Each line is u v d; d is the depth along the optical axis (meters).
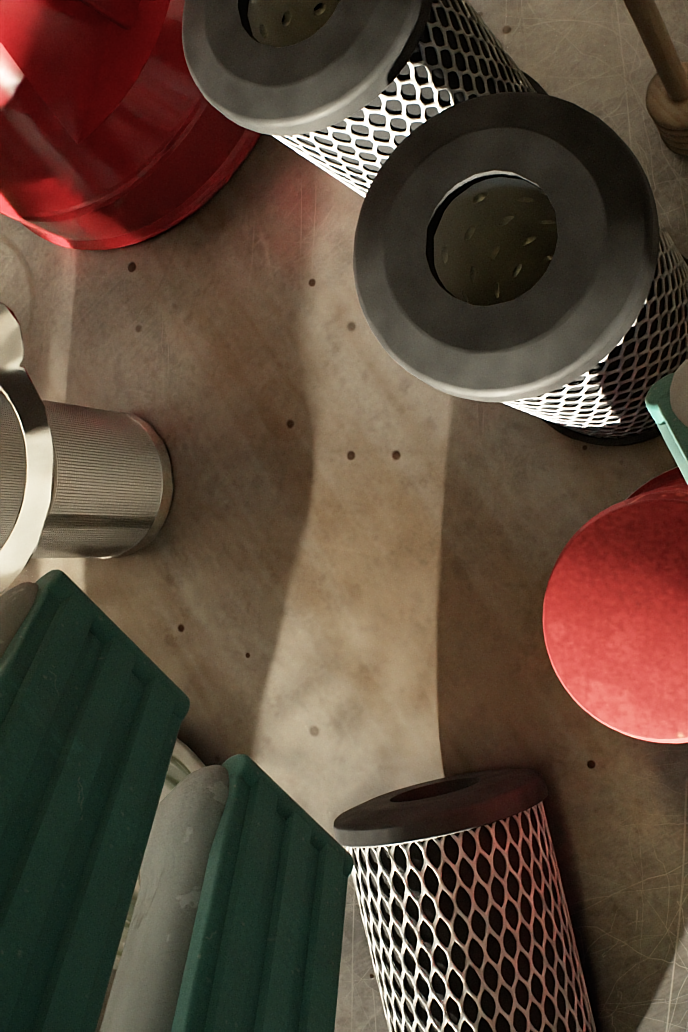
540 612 0.327
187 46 0.243
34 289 0.424
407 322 0.214
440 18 0.235
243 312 0.379
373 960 0.296
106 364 0.406
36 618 0.084
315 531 0.363
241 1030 0.080
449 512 0.342
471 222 0.229
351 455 0.358
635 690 0.206
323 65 0.225
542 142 0.202
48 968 0.067
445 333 0.210
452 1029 0.273
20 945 0.065
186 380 0.389
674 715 0.202
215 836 0.092
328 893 0.099
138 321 0.399
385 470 0.352
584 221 0.198
